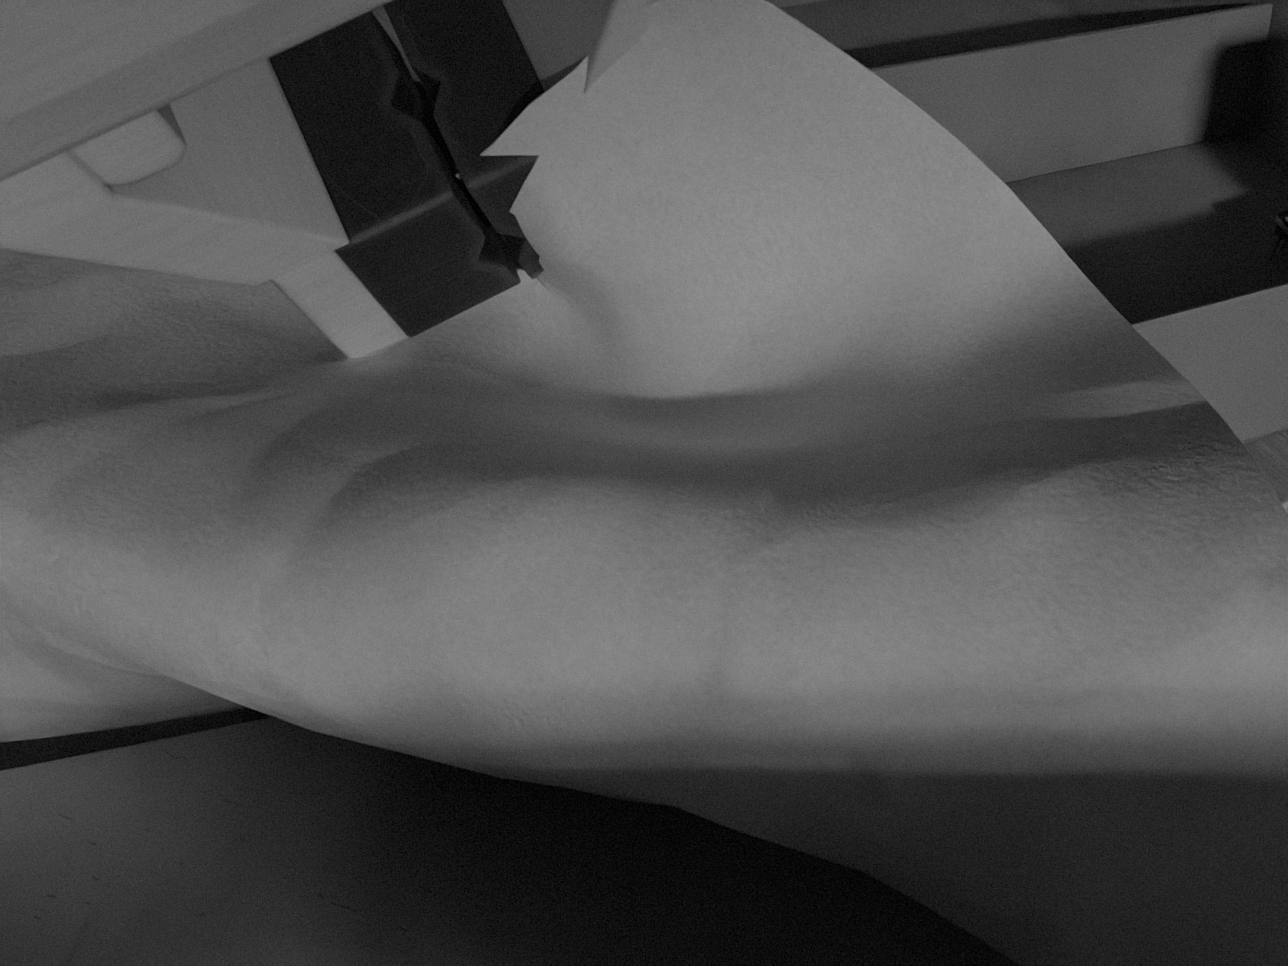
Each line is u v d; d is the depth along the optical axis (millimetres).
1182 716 121
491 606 131
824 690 124
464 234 155
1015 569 125
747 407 161
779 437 153
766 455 142
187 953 140
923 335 158
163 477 141
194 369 156
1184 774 121
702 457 142
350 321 158
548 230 156
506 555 131
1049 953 133
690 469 136
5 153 115
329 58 152
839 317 160
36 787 151
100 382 152
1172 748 121
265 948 142
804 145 152
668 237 157
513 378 163
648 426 161
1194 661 121
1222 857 122
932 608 124
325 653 135
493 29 152
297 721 139
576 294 166
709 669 126
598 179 152
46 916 141
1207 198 410
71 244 135
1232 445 132
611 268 160
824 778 126
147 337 159
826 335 160
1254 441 344
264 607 135
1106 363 146
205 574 136
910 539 127
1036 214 395
